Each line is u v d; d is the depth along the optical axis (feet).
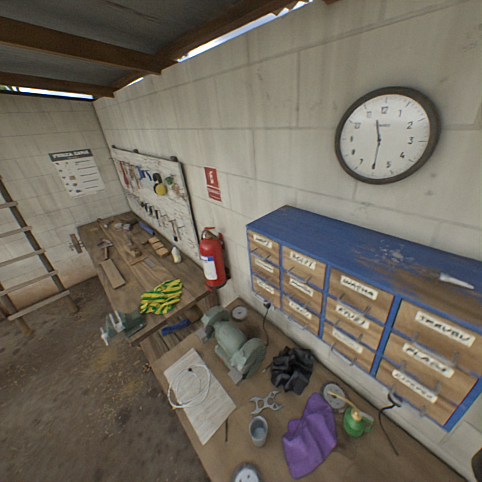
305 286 2.124
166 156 5.350
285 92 2.387
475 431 2.231
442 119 1.566
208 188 4.400
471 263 1.680
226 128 3.327
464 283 1.451
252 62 2.555
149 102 4.936
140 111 5.499
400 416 2.901
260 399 3.300
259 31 2.347
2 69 5.484
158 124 5.015
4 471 4.666
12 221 8.023
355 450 2.757
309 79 2.147
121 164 7.885
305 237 2.173
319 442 2.829
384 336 1.679
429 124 1.546
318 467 2.644
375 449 2.754
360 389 3.286
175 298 5.232
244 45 2.549
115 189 10.141
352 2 1.692
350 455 2.719
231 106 3.075
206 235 4.421
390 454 2.707
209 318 3.884
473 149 1.508
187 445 4.870
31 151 7.875
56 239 9.092
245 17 2.613
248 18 2.634
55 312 8.611
